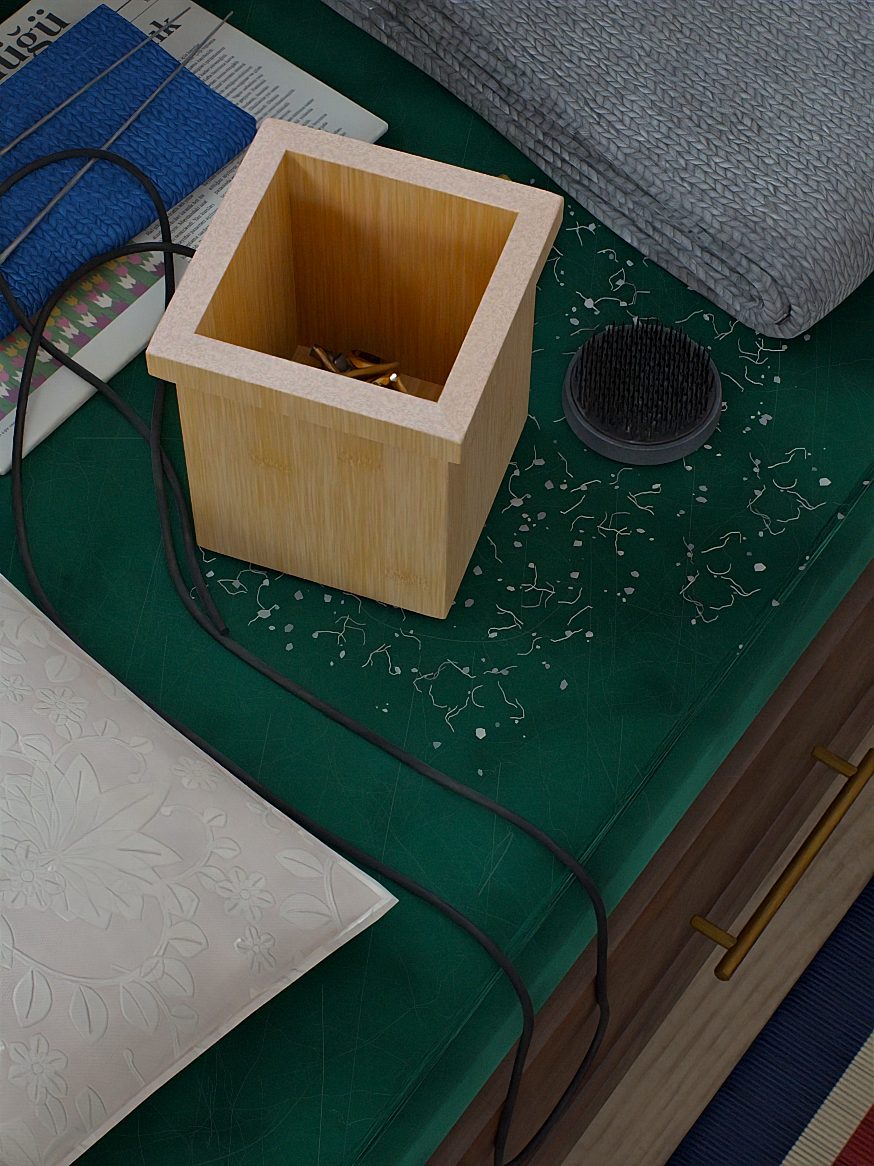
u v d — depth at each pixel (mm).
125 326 1263
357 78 1361
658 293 1285
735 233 1229
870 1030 1543
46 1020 984
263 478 1122
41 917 994
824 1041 1533
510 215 1101
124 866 1015
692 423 1221
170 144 1301
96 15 1349
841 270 1232
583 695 1160
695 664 1175
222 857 1034
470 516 1155
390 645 1171
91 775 1032
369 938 1096
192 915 1018
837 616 1326
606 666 1169
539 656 1171
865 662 1471
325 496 1117
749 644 1187
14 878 997
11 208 1277
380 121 1337
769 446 1235
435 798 1132
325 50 1371
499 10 1300
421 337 1197
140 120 1309
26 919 992
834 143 1250
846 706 1496
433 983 1087
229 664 1167
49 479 1221
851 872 1599
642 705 1160
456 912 1094
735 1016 1547
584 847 1128
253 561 1186
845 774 1421
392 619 1181
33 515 1210
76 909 1000
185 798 1045
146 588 1189
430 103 1352
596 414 1223
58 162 1292
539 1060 1205
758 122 1259
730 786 1274
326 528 1139
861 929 1572
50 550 1200
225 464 1123
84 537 1204
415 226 1130
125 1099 1010
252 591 1189
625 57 1285
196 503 1160
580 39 1292
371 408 1042
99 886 1007
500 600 1187
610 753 1147
